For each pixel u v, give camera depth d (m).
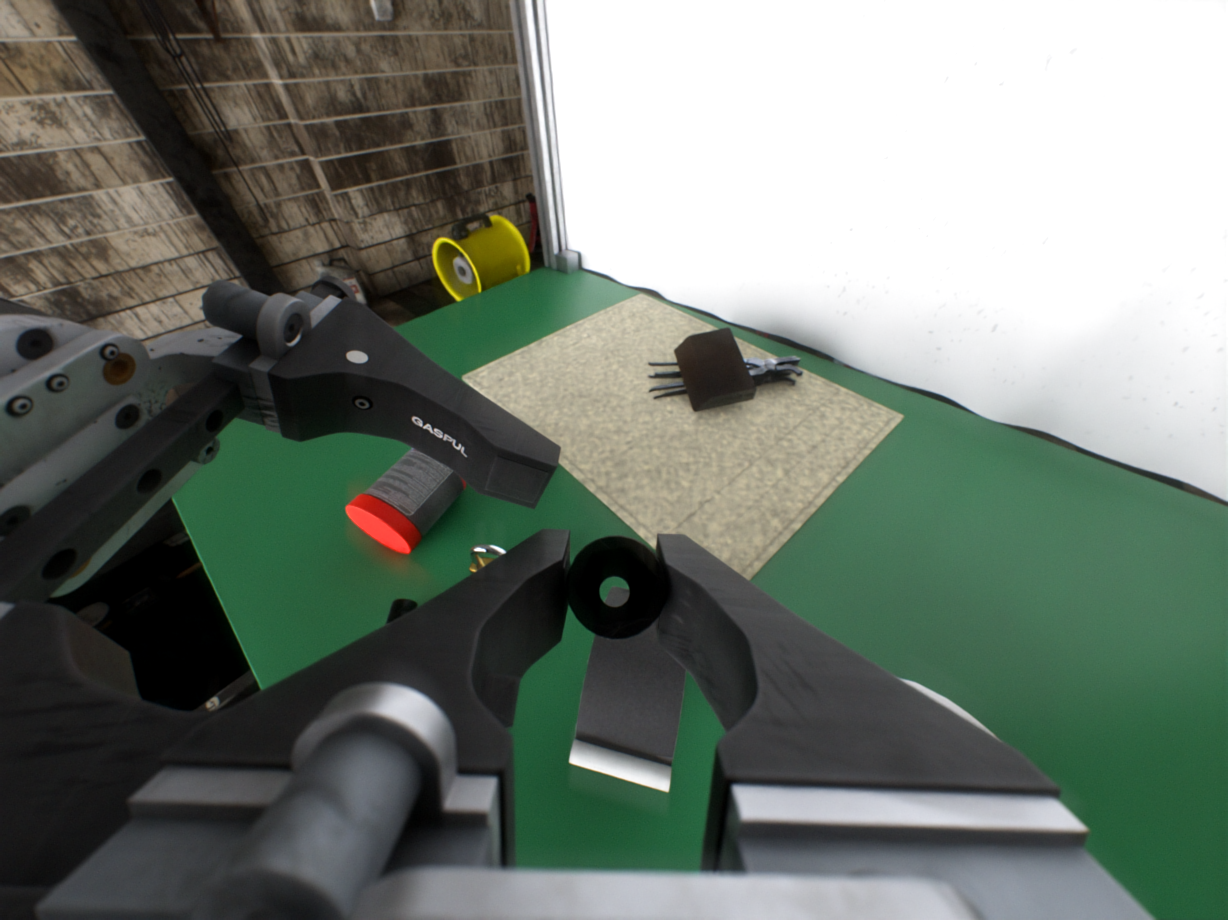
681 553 0.110
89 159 1.594
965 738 0.055
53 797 0.051
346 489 0.488
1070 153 0.397
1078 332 0.457
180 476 0.107
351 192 2.172
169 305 1.948
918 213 0.499
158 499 0.102
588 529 0.444
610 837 0.275
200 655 1.804
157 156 1.712
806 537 0.434
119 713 0.057
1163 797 0.285
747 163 0.593
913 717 0.058
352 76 1.958
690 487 0.478
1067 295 0.451
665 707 0.234
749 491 0.473
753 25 0.503
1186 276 0.394
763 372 0.585
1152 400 0.456
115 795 0.053
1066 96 0.379
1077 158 0.397
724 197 0.643
